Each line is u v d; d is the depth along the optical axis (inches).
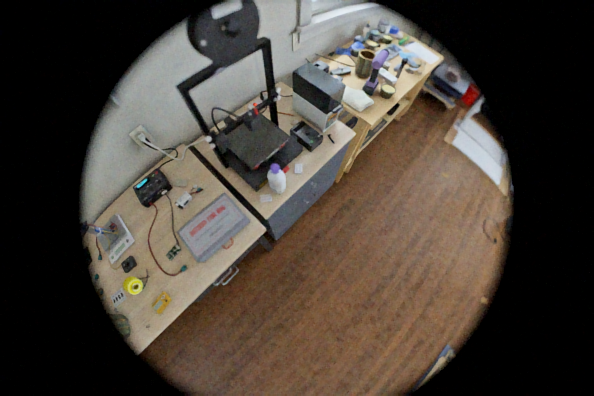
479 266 57.98
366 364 48.67
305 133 37.27
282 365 48.56
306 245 60.18
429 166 71.24
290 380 47.17
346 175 69.01
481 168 71.13
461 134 76.84
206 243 27.75
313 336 51.37
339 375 47.70
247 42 19.23
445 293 55.23
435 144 75.17
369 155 72.19
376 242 60.82
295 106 40.55
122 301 26.54
